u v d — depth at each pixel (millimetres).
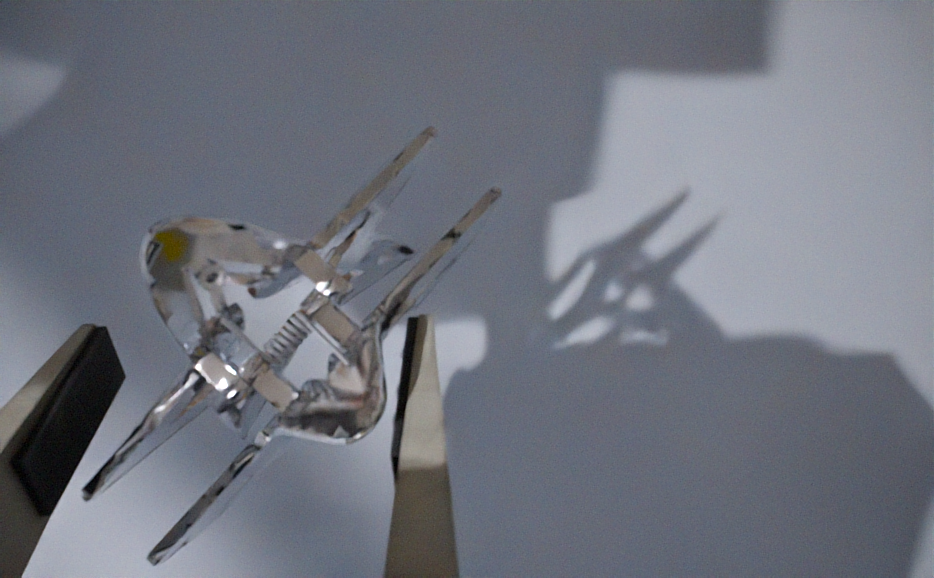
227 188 320
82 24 340
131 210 316
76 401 131
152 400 294
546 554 282
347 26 344
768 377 304
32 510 122
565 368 302
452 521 99
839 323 311
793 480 293
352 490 287
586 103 336
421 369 126
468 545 283
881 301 314
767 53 346
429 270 132
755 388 302
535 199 322
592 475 291
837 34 349
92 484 129
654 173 327
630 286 313
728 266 316
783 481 292
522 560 282
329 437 114
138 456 135
